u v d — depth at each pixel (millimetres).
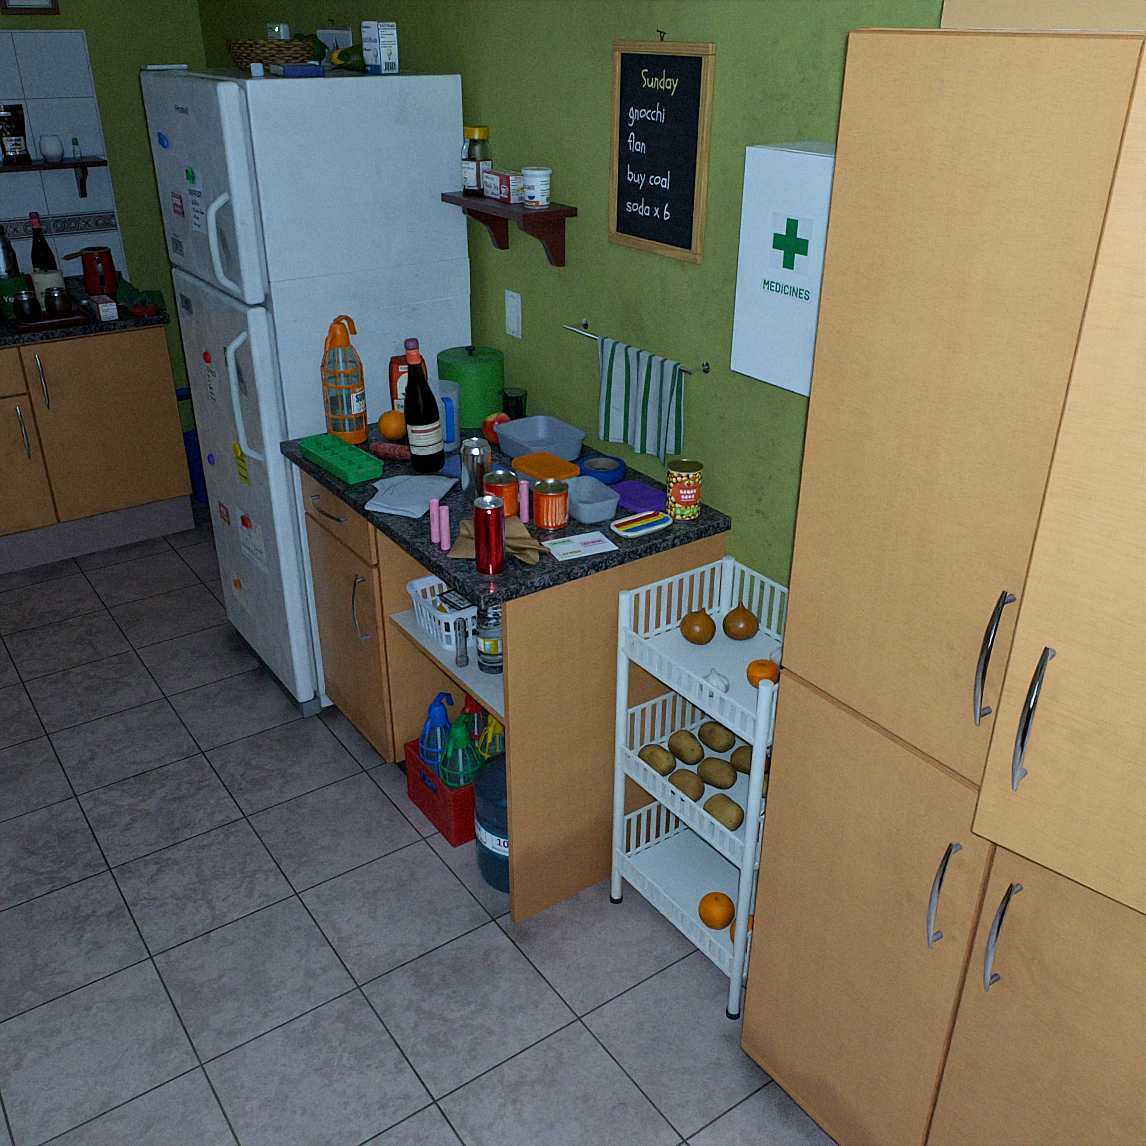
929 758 1474
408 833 2701
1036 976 1412
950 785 1448
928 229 1253
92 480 3928
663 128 2164
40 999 2240
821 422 1468
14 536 3905
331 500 2626
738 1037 2168
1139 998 1291
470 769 2607
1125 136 968
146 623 3619
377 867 2593
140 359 3867
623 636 2171
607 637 2257
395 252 2731
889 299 1324
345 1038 2160
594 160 2388
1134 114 958
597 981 2291
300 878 2558
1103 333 1035
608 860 2544
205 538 4206
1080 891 1320
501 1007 2230
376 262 2712
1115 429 1057
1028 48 1102
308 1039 2157
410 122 2627
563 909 2475
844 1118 1839
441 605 2535
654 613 2221
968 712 1390
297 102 2457
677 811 2171
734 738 2355
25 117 3881
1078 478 1097
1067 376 1160
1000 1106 1528
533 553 2140
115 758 2964
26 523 3851
